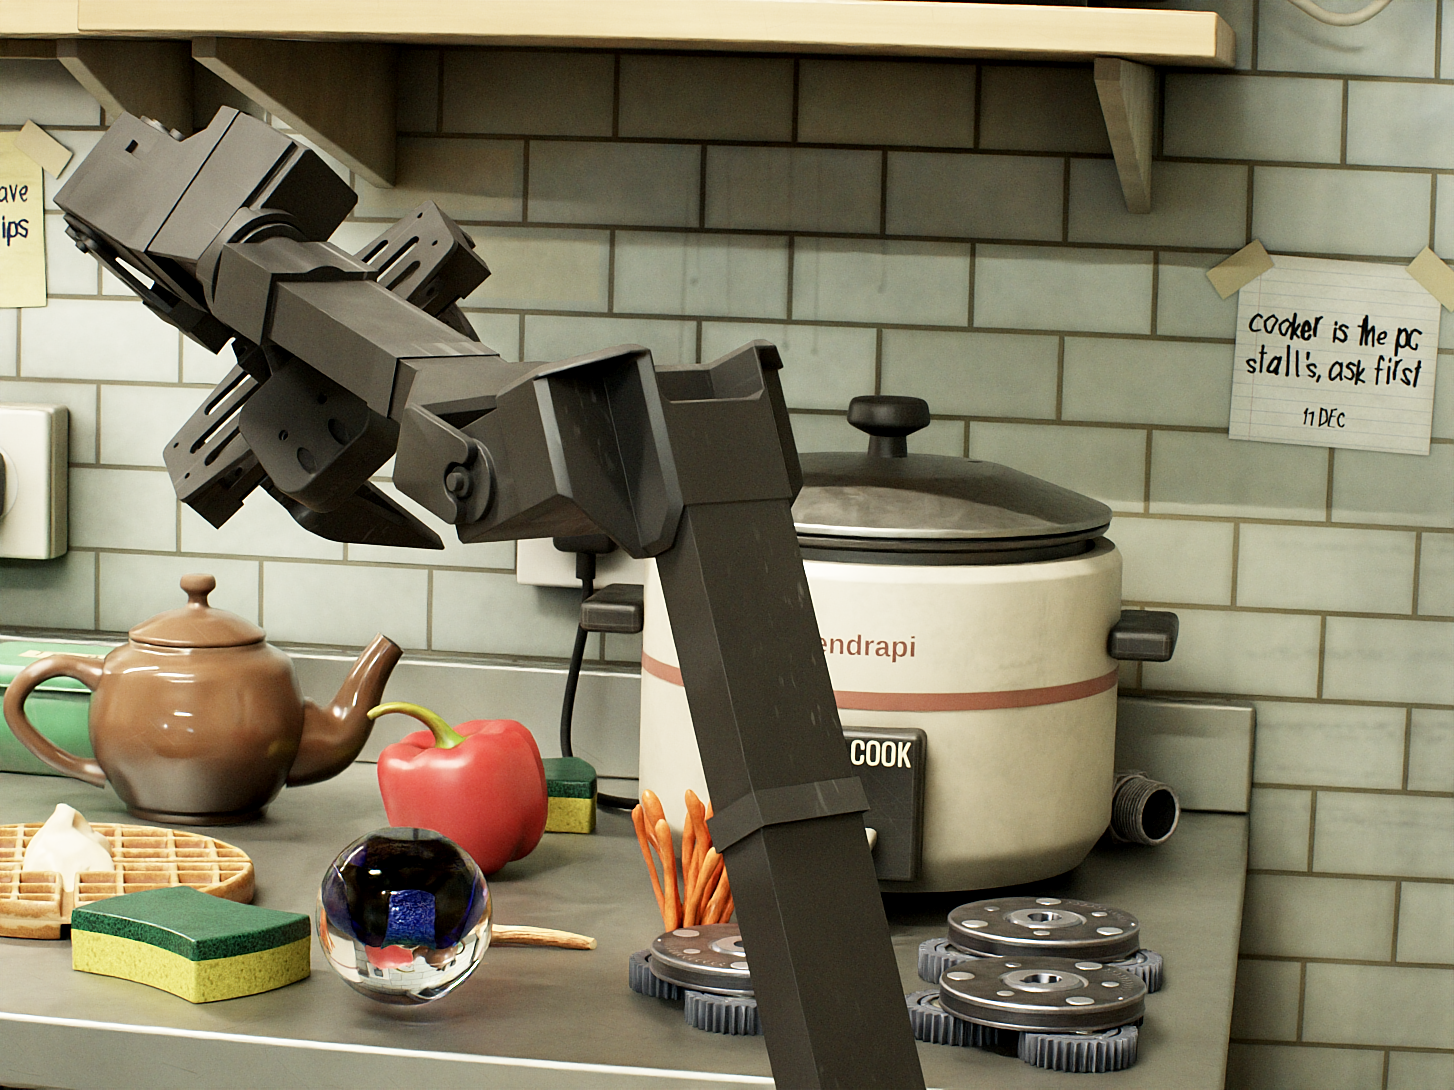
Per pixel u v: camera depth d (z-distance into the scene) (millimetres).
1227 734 1920
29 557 1997
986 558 1661
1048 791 1676
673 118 1944
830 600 1638
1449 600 1905
